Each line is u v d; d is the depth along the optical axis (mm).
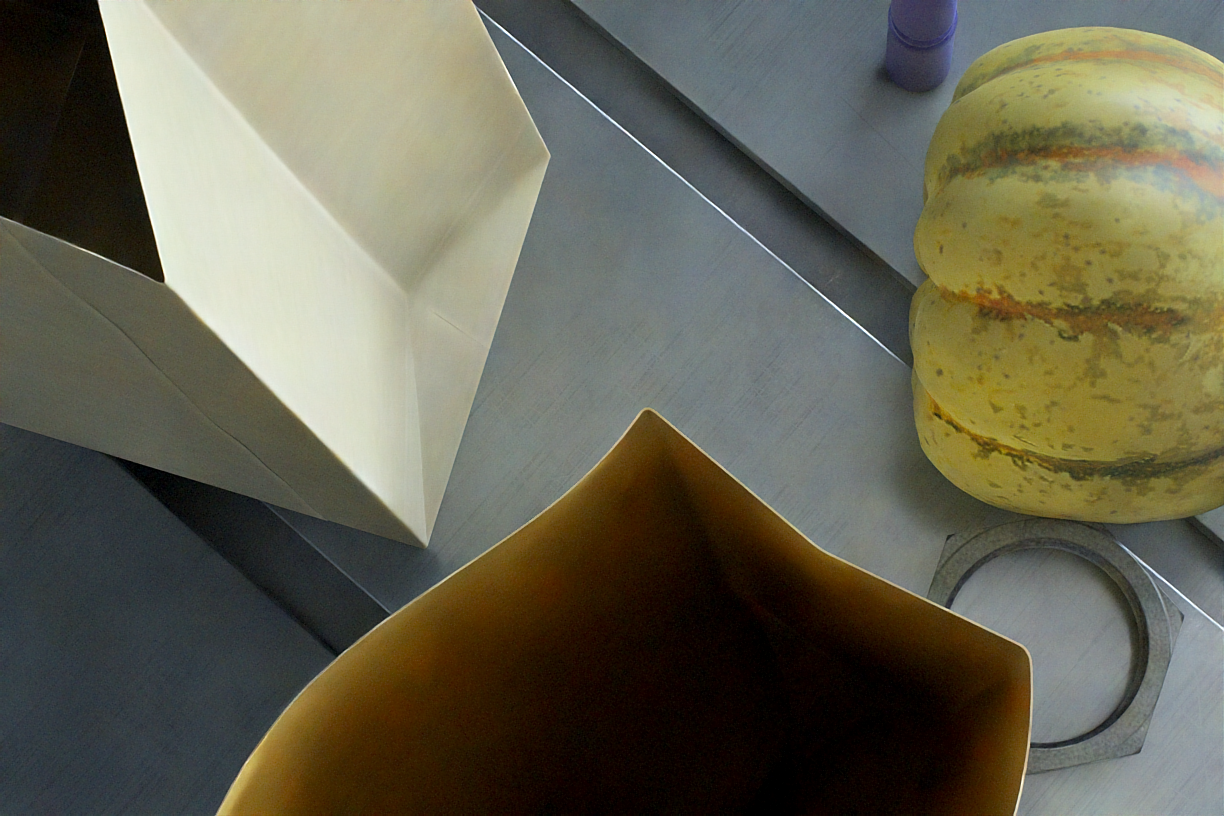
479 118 543
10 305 414
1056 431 526
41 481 609
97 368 450
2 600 606
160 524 606
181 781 598
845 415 603
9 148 620
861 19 616
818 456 602
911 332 582
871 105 613
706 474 330
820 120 613
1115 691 592
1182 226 515
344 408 484
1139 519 551
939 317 529
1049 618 595
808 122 613
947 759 449
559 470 604
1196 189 518
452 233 573
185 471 593
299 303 447
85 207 617
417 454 579
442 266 579
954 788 403
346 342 496
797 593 421
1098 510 543
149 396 464
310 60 439
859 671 528
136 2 359
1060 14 614
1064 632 594
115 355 426
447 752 385
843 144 612
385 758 356
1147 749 590
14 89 622
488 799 436
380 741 348
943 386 532
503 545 302
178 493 631
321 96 453
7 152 620
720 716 552
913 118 612
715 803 562
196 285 350
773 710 564
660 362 607
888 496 600
